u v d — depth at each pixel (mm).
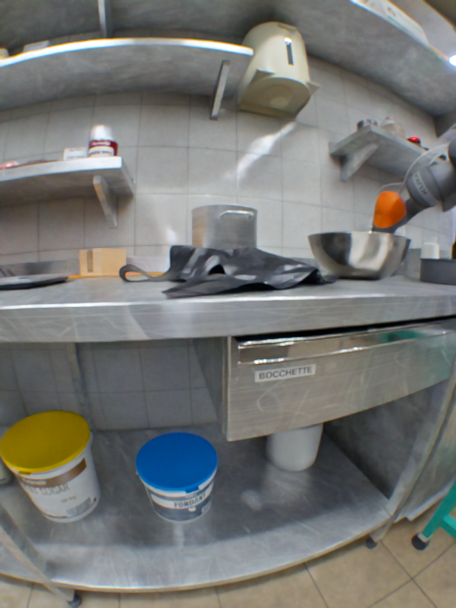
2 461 548
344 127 987
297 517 564
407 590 335
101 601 367
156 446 650
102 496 610
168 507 529
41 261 790
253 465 799
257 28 629
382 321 292
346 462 767
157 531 516
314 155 980
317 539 480
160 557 436
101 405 961
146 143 825
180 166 872
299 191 994
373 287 377
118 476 707
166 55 571
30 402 883
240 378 289
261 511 598
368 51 735
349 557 528
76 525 481
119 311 218
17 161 708
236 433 303
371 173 1061
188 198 902
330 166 1005
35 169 511
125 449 850
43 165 515
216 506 620
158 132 826
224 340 299
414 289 368
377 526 488
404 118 1058
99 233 850
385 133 728
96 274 696
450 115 966
